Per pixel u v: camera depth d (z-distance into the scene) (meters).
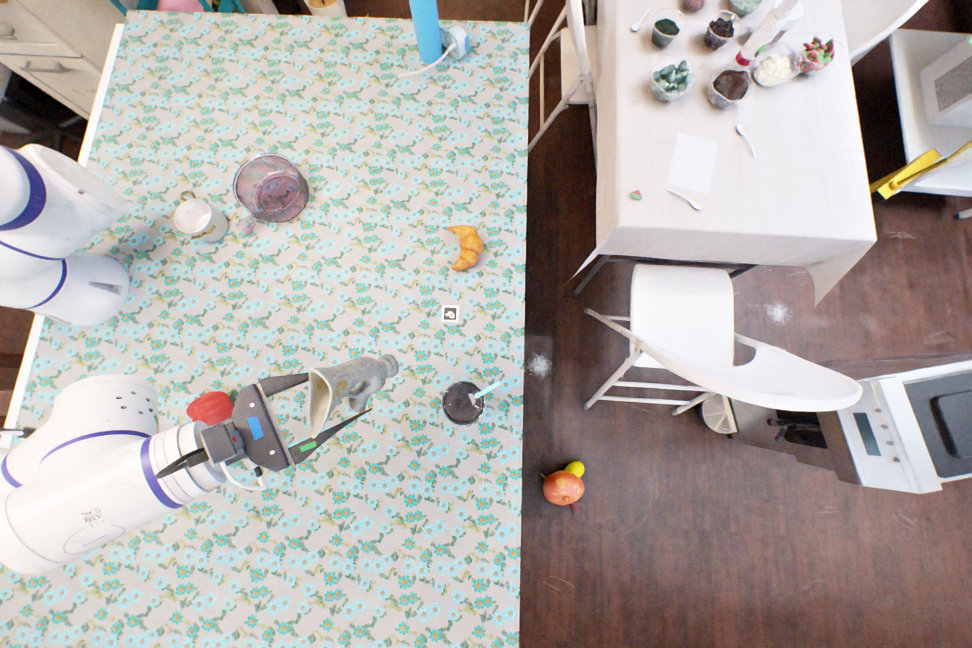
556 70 1.852
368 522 0.737
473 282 0.833
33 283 0.674
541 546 1.434
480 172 0.886
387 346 0.805
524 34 0.962
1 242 0.596
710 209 0.903
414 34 0.962
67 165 0.647
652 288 1.175
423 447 0.765
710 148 0.935
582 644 1.371
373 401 0.783
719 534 1.442
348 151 0.897
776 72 0.934
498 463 0.758
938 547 1.432
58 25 1.185
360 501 0.745
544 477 1.474
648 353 0.955
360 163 0.891
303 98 0.926
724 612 1.390
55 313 0.746
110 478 0.347
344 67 0.943
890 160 1.753
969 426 0.814
